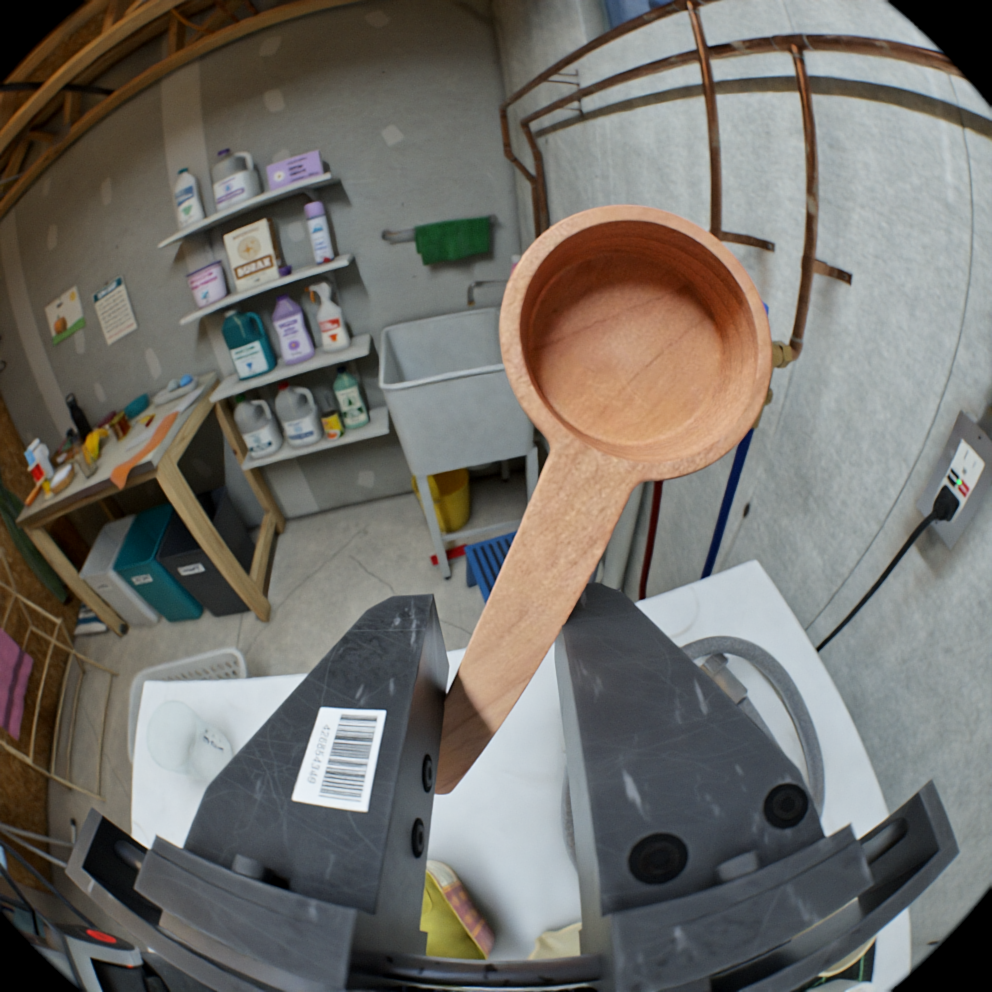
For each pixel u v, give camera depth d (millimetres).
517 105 898
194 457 1644
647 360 81
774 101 201
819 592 416
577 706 60
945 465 174
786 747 236
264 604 1547
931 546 220
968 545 166
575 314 81
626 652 70
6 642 588
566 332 82
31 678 911
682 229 55
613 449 79
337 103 854
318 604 1608
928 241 128
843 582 369
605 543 73
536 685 332
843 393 327
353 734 58
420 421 1164
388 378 1246
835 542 381
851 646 347
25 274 669
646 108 426
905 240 157
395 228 1257
